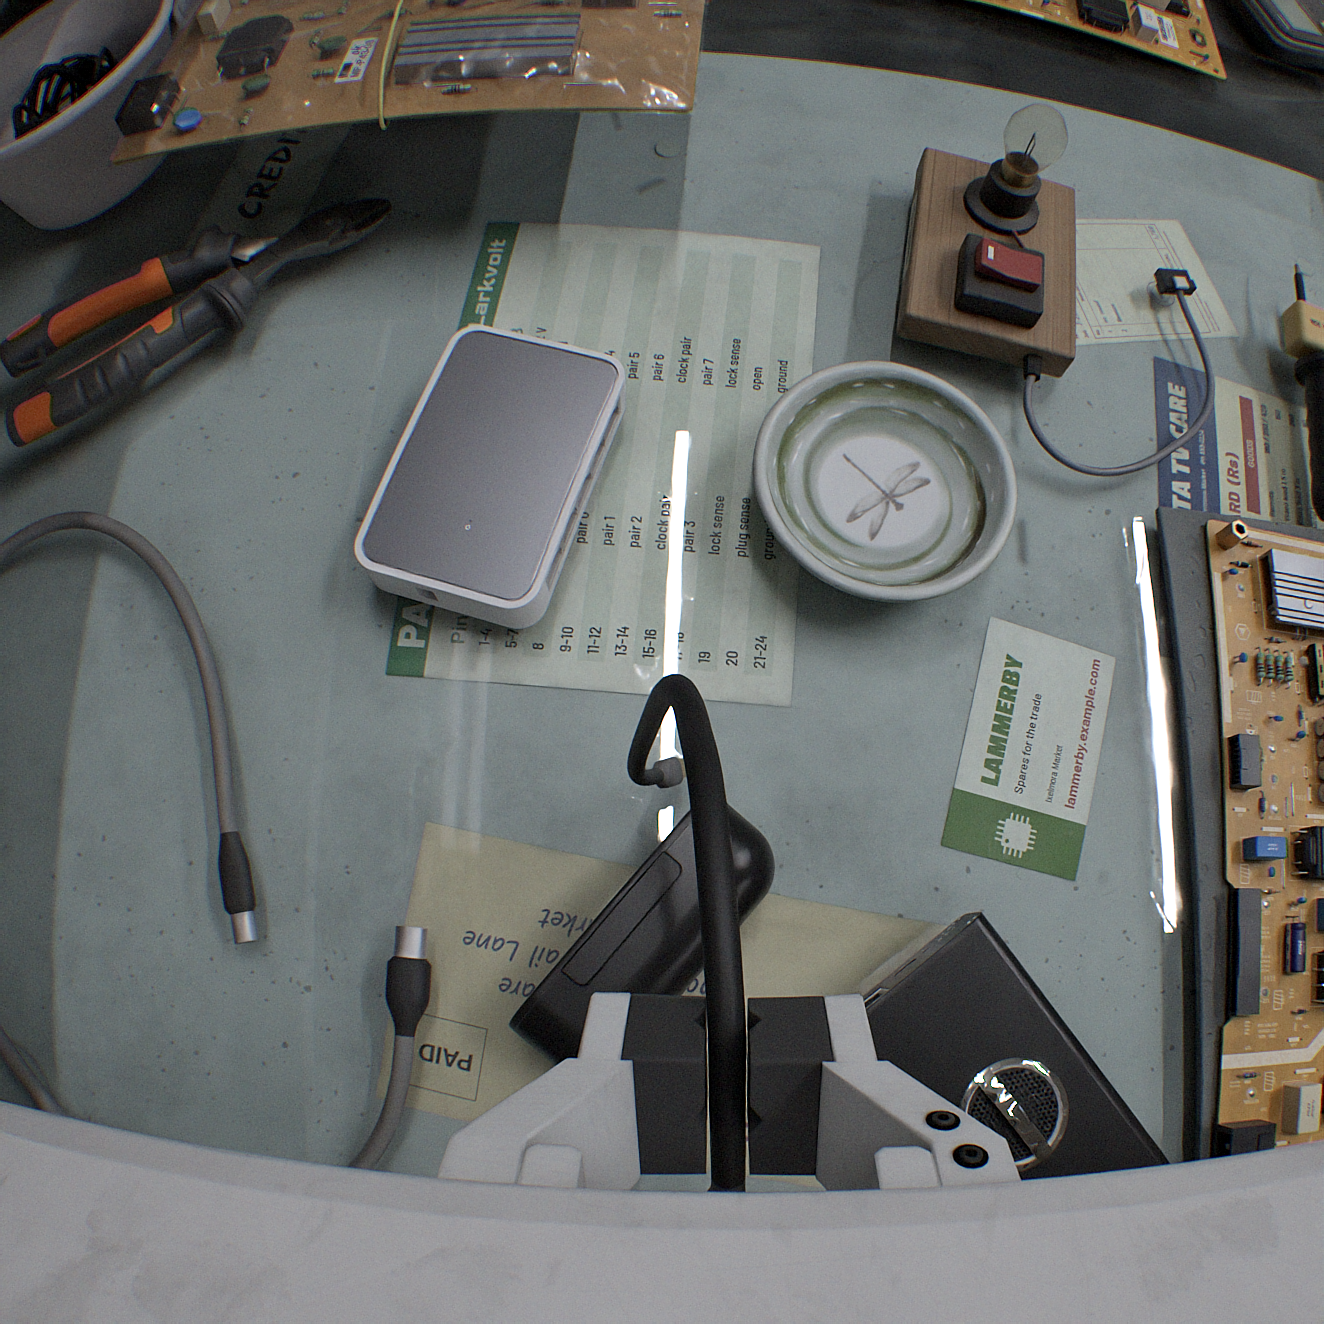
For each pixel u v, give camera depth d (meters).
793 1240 0.071
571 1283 0.065
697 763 0.130
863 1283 0.067
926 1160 0.092
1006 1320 0.063
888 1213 0.075
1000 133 0.428
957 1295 0.066
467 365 0.328
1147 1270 0.067
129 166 0.325
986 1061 0.311
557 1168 0.088
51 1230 0.058
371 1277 0.062
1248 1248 0.068
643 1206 0.075
